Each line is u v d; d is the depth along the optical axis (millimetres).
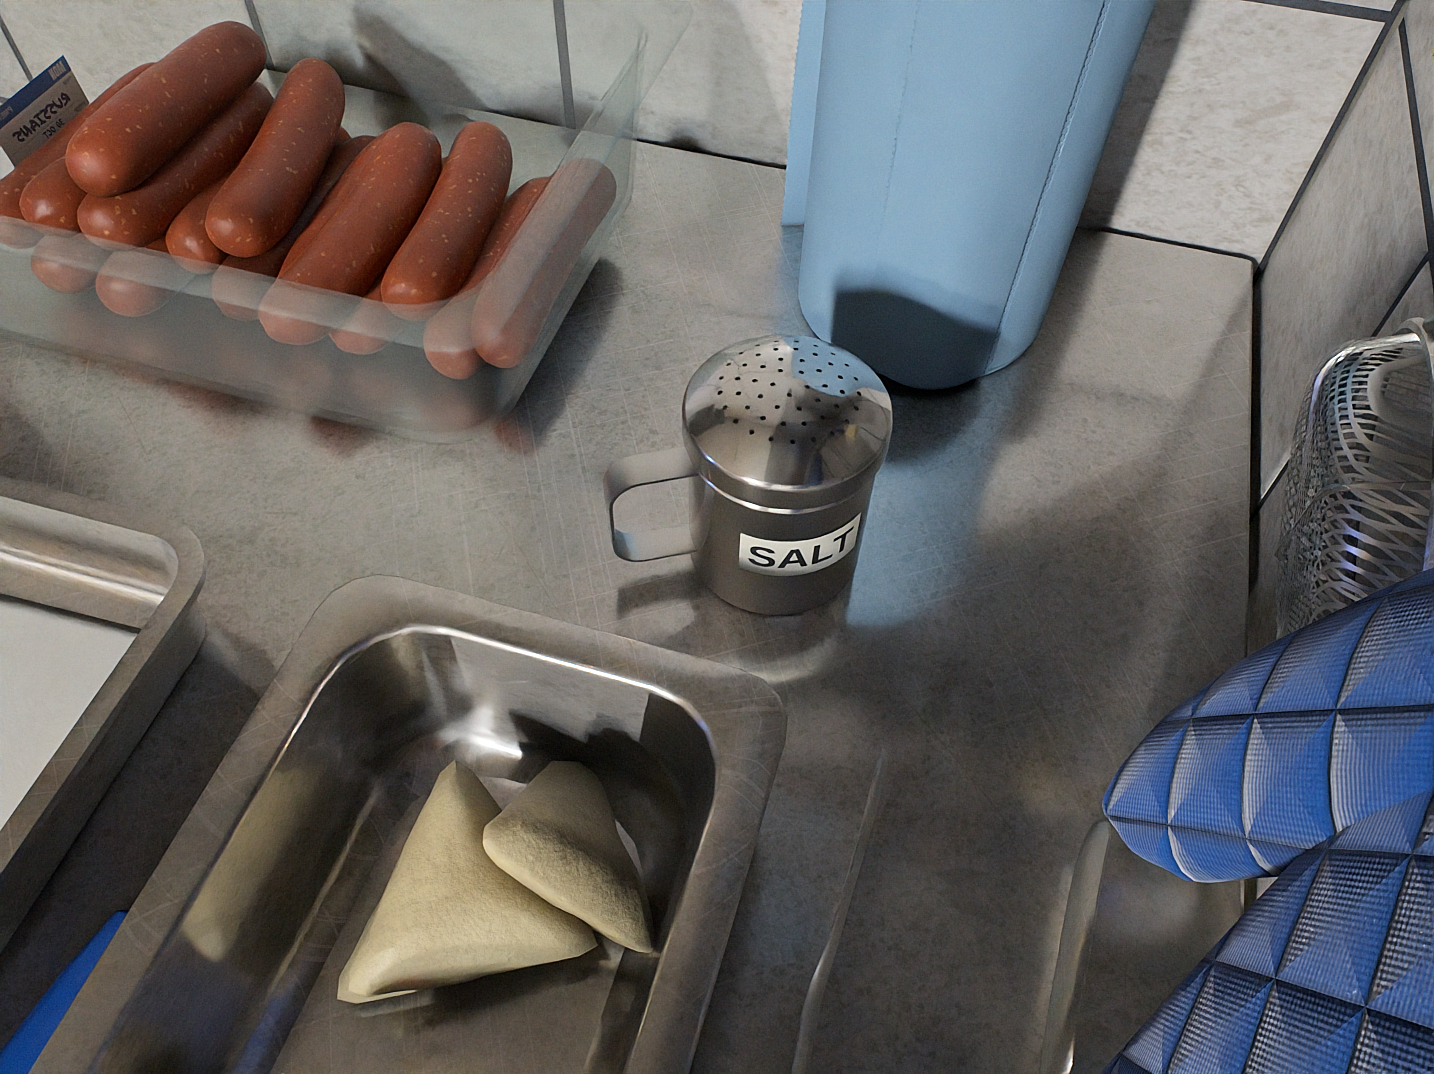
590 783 368
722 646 434
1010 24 379
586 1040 345
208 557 455
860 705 419
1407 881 160
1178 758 233
